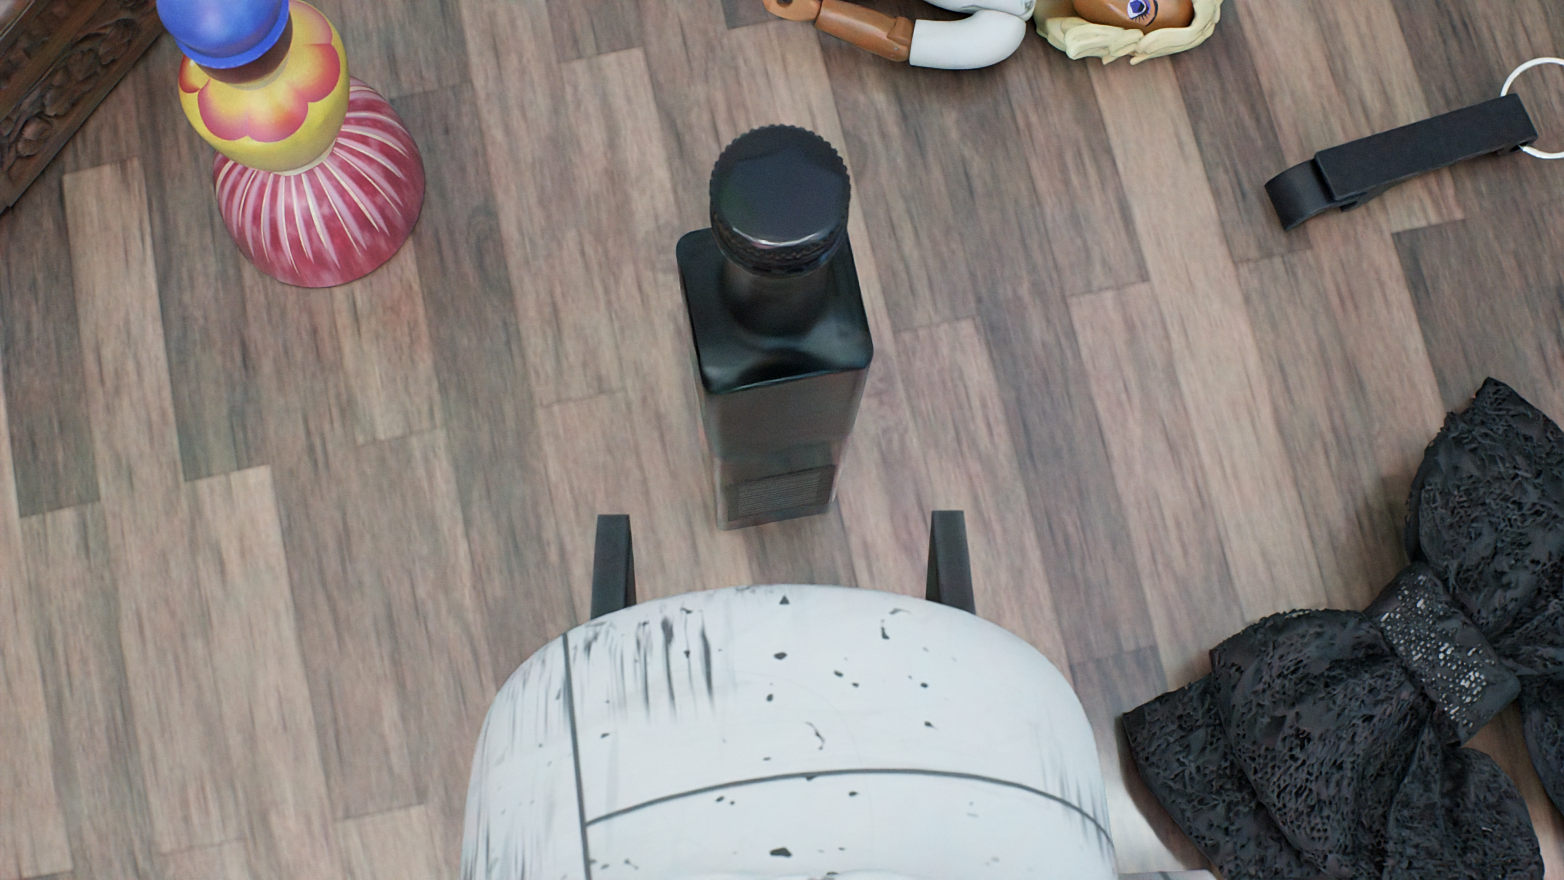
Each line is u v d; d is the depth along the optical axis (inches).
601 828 7.95
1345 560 16.06
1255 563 16.04
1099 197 16.79
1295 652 14.67
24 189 16.47
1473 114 16.64
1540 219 16.86
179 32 12.76
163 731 15.49
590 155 16.77
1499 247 16.78
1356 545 16.10
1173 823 15.51
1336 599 15.98
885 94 16.97
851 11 16.51
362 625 15.75
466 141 16.78
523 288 16.47
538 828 8.14
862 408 16.28
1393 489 16.22
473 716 15.59
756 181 10.13
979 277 16.58
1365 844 14.69
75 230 16.52
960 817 7.96
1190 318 16.54
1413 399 16.42
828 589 8.92
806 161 10.17
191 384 16.20
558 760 8.36
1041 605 15.92
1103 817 8.66
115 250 16.48
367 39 17.00
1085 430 16.28
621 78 16.95
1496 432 15.85
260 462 16.05
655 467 16.12
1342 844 14.55
